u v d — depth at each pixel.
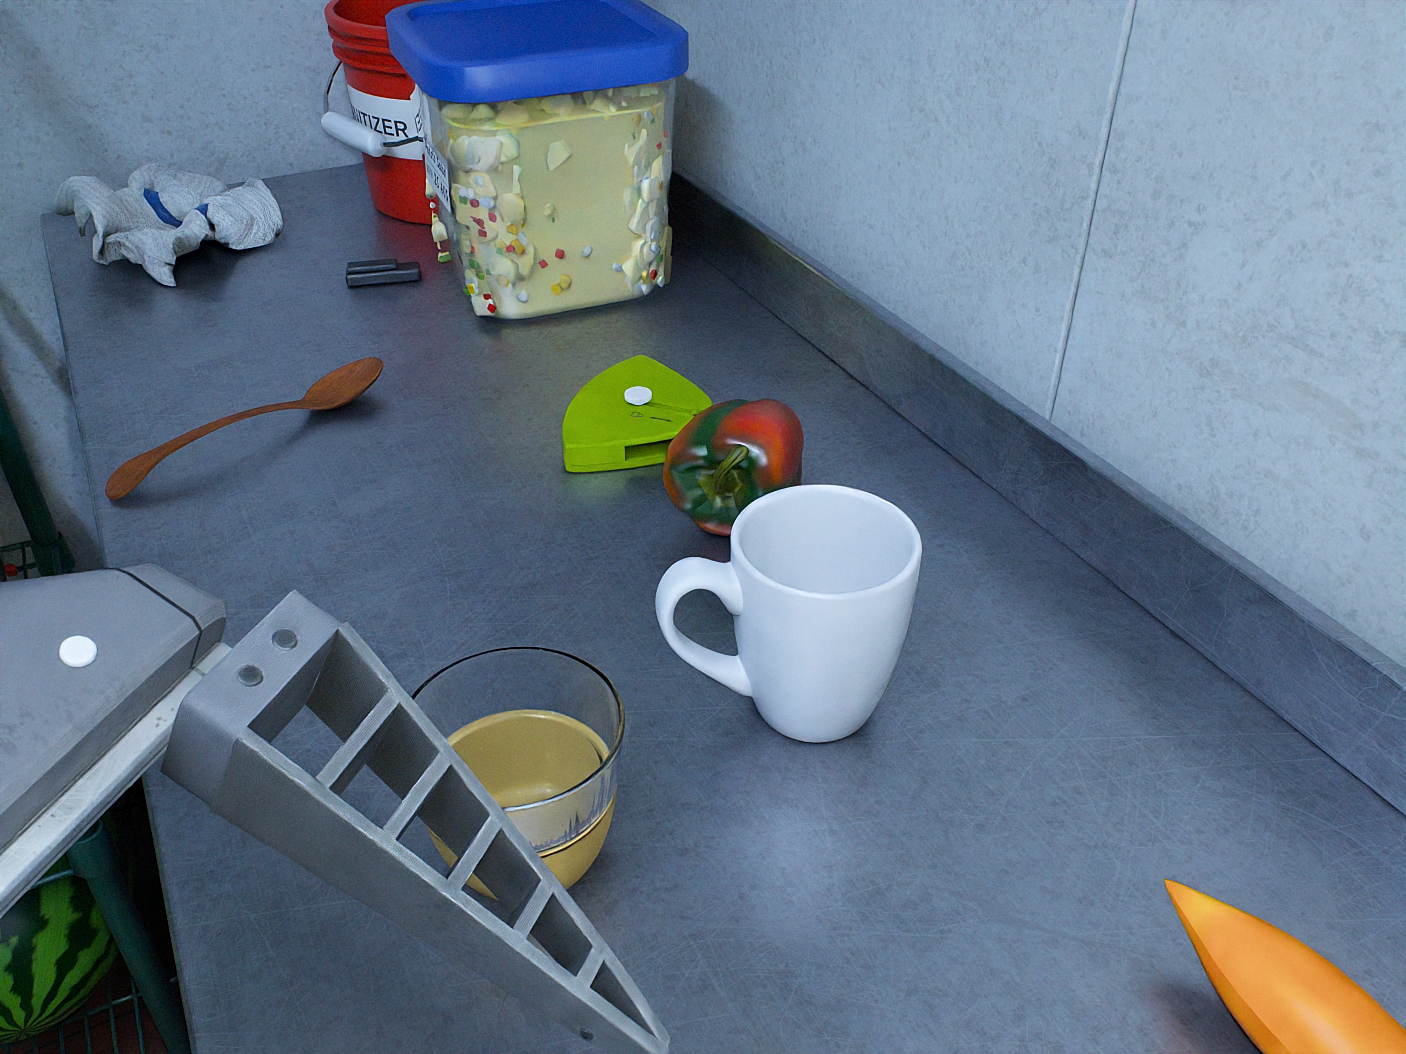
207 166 1.157
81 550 1.307
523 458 0.766
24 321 1.156
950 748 0.564
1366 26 0.473
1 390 1.155
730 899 0.496
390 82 0.999
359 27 0.973
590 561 0.680
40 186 1.101
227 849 0.517
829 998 0.460
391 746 0.245
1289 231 0.529
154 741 0.219
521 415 0.809
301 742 0.567
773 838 0.522
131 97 1.096
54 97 1.068
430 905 0.224
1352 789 0.544
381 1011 0.455
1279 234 0.534
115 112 1.096
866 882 0.503
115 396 0.830
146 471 0.730
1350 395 0.524
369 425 0.799
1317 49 0.494
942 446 0.773
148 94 1.101
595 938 0.232
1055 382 0.697
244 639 0.227
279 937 0.481
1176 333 0.603
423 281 0.981
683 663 0.611
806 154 0.869
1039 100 0.644
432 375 0.854
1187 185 0.572
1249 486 0.588
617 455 0.748
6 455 1.179
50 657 0.203
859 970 0.469
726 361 0.871
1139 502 0.626
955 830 0.525
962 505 0.724
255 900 0.496
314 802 0.218
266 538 0.697
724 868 0.509
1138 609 0.646
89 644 0.206
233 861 0.512
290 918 0.489
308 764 0.556
